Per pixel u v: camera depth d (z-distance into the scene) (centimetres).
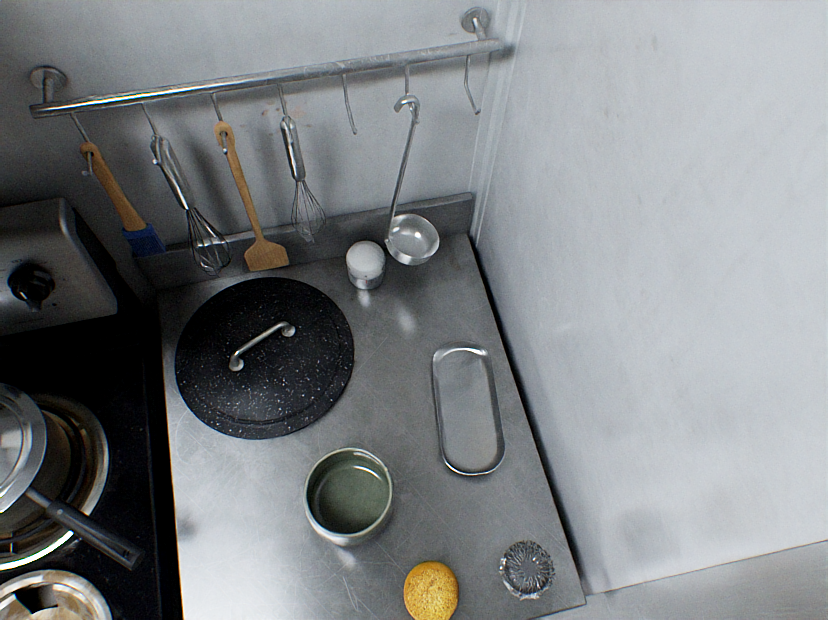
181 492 93.1
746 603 53.2
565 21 64.4
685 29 46.1
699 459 56.1
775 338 43.3
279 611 87.0
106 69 70.3
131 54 69.5
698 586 60.7
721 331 49.1
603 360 71.8
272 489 93.7
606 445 76.2
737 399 48.9
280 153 87.9
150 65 71.2
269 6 68.4
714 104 44.6
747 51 40.5
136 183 86.5
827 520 42.0
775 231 41.2
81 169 82.0
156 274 102.6
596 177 64.5
